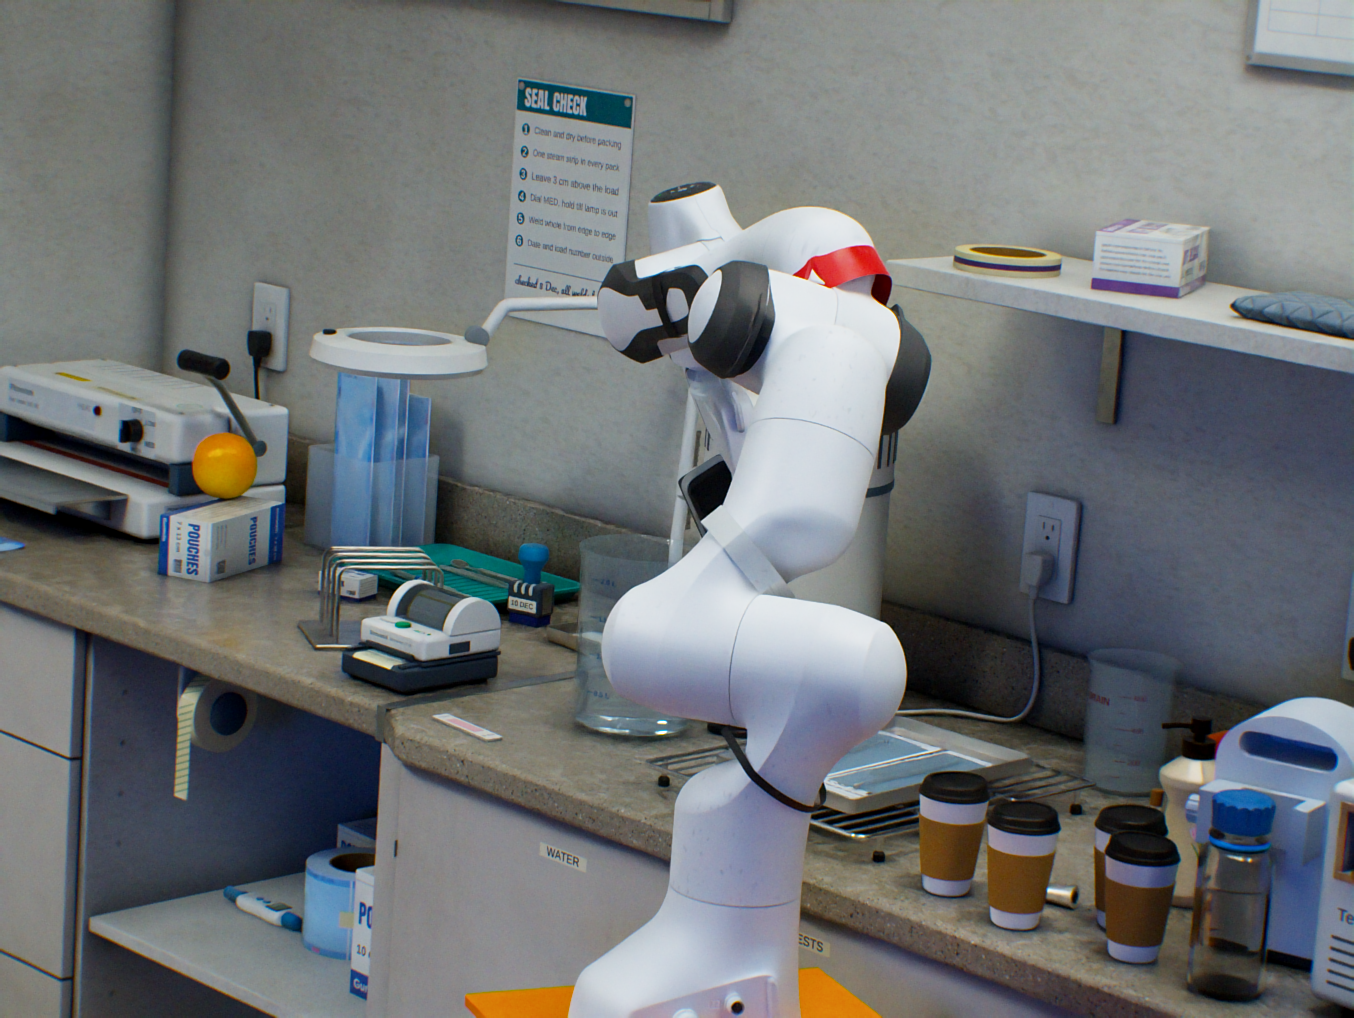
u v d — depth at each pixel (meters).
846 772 3.459
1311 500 3.562
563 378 4.352
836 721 2.756
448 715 3.683
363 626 3.835
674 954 2.811
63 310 4.815
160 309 4.932
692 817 2.810
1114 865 3.027
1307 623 3.580
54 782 4.211
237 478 4.325
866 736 2.778
